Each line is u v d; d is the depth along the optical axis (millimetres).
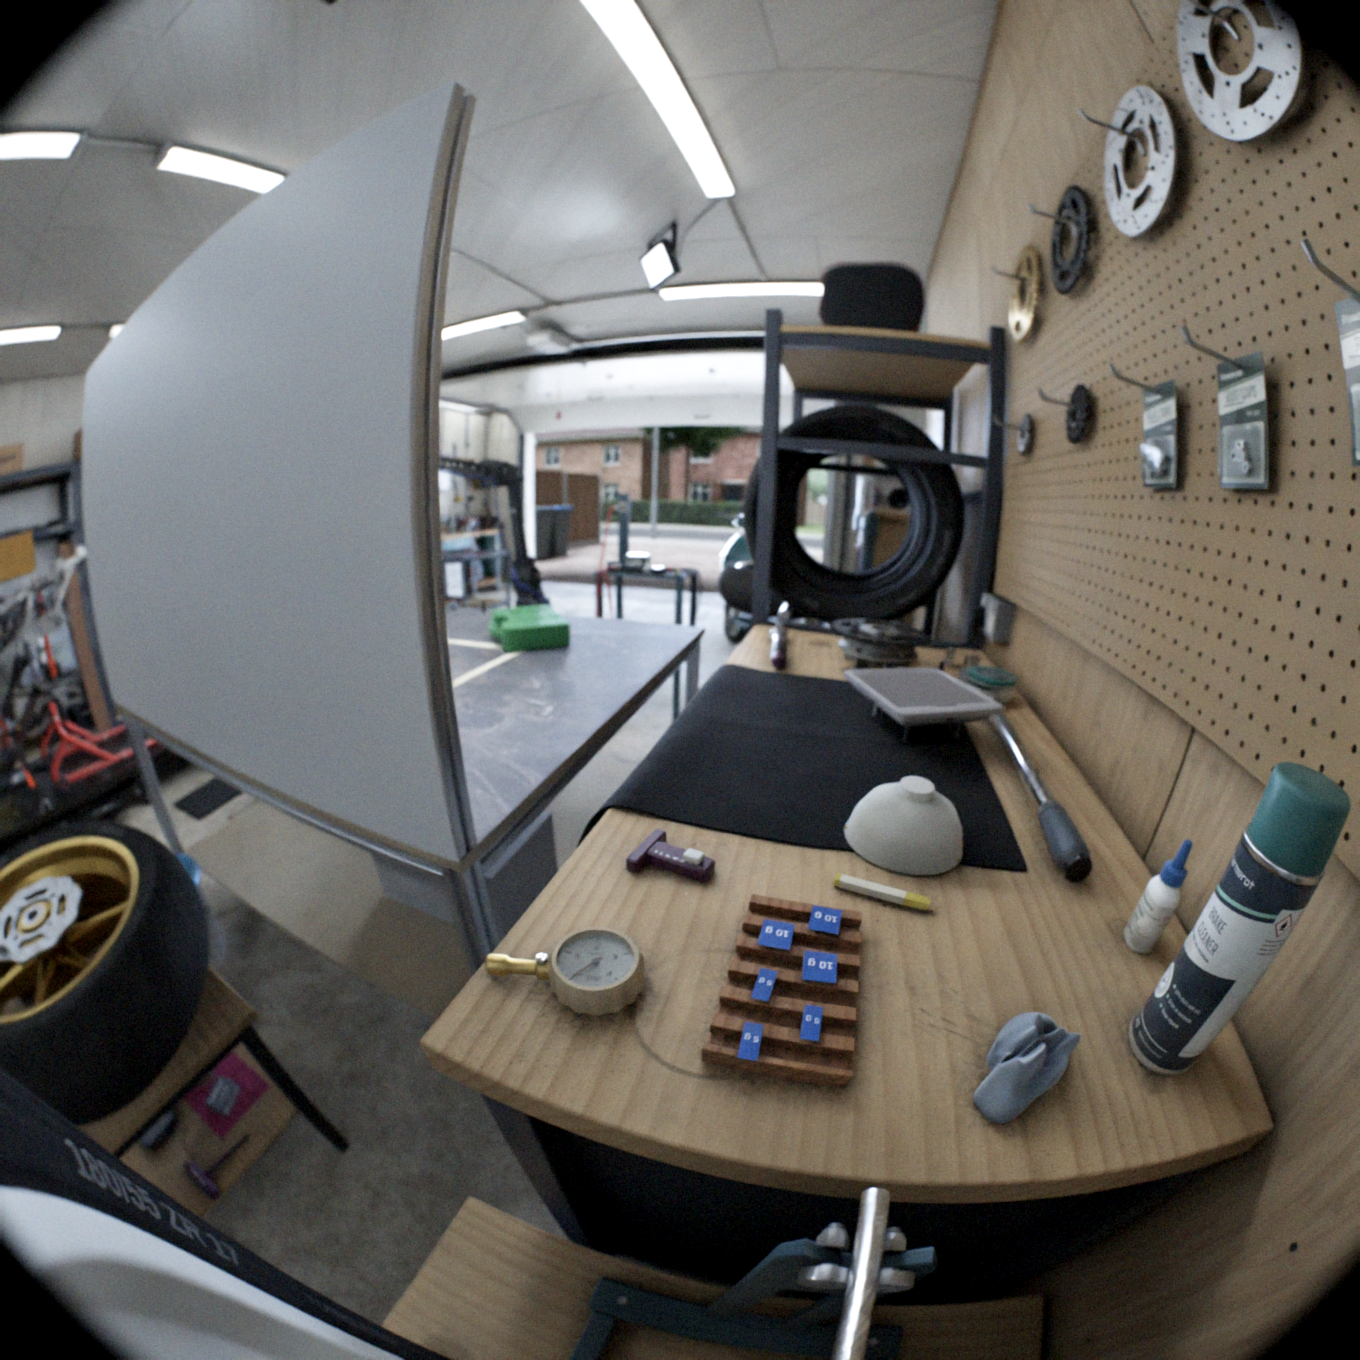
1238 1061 174
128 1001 317
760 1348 211
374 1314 340
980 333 1259
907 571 1452
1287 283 153
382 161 347
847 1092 245
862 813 484
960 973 327
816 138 1183
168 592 655
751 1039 266
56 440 1626
